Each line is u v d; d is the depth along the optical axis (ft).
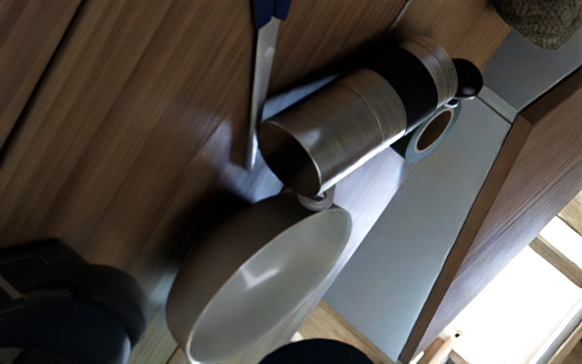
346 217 1.352
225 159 1.120
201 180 1.103
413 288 3.138
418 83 1.234
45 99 0.749
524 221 3.551
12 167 0.773
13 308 0.786
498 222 2.890
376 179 1.758
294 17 1.018
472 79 1.375
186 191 1.089
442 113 1.715
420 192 2.708
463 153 2.442
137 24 0.783
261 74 1.025
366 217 1.893
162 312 1.293
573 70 2.458
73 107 0.788
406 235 2.930
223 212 1.229
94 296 0.453
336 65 1.210
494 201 2.498
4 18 0.648
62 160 0.829
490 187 2.463
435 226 2.778
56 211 0.879
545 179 3.166
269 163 1.152
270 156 1.135
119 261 1.067
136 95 0.858
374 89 1.172
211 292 1.086
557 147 2.839
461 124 2.365
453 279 2.926
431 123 1.735
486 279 3.886
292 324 1.989
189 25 0.852
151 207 1.042
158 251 1.139
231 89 1.009
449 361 6.983
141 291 0.488
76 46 0.736
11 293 0.800
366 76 1.183
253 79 1.036
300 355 0.395
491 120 2.275
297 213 1.178
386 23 1.256
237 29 0.931
